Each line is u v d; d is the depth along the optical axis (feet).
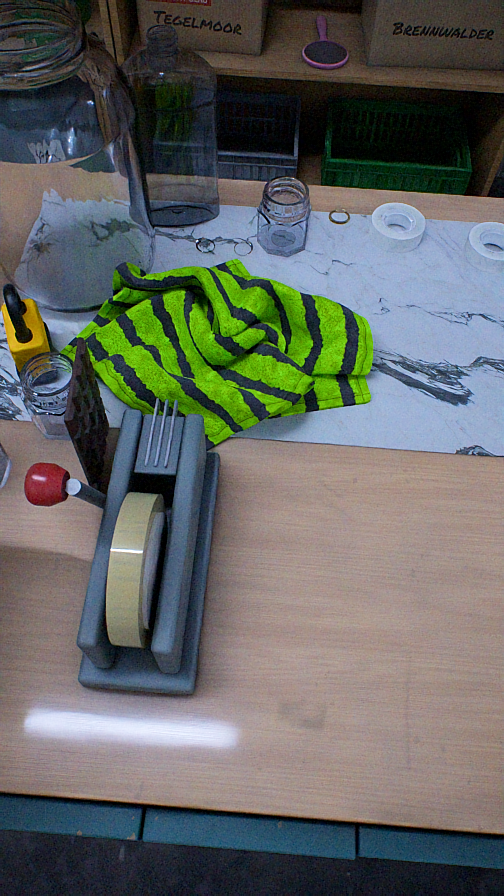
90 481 1.690
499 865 1.448
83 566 1.670
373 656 1.574
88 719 1.488
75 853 3.915
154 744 1.465
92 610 1.333
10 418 1.883
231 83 6.395
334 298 2.145
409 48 5.141
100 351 1.950
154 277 1.904
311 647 1.581
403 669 1.560
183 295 1.944
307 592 1.649
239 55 5.307
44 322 1.995
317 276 2.193
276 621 1.611
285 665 1.558
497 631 1.611
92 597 1.347
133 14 5.367
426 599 1.647
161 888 3.837
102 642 1.345
